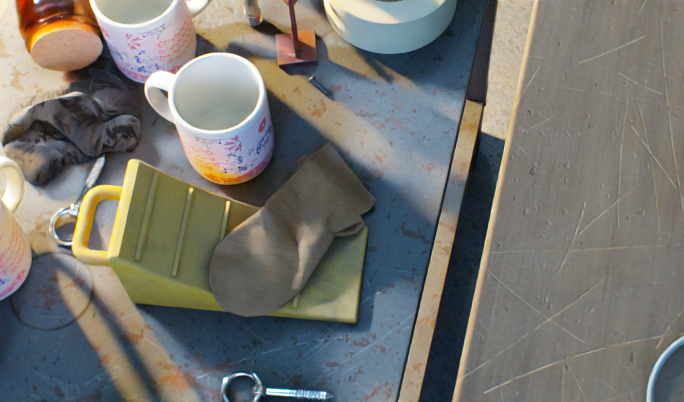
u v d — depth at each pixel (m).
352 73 1.079
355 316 0.960
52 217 1.014
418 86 1.070
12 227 0.948
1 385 0.952
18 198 1.006
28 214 1.024
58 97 1.022
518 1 1.743
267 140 1.003
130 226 0.910
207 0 1.092
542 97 0.734
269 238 0.960
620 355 0.654
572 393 0.645
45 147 1.042
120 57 1.050
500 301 0.672
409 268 0.986
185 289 0.935
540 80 0.740
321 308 0.962
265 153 1.013
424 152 1.038
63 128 1.039
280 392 0.931
